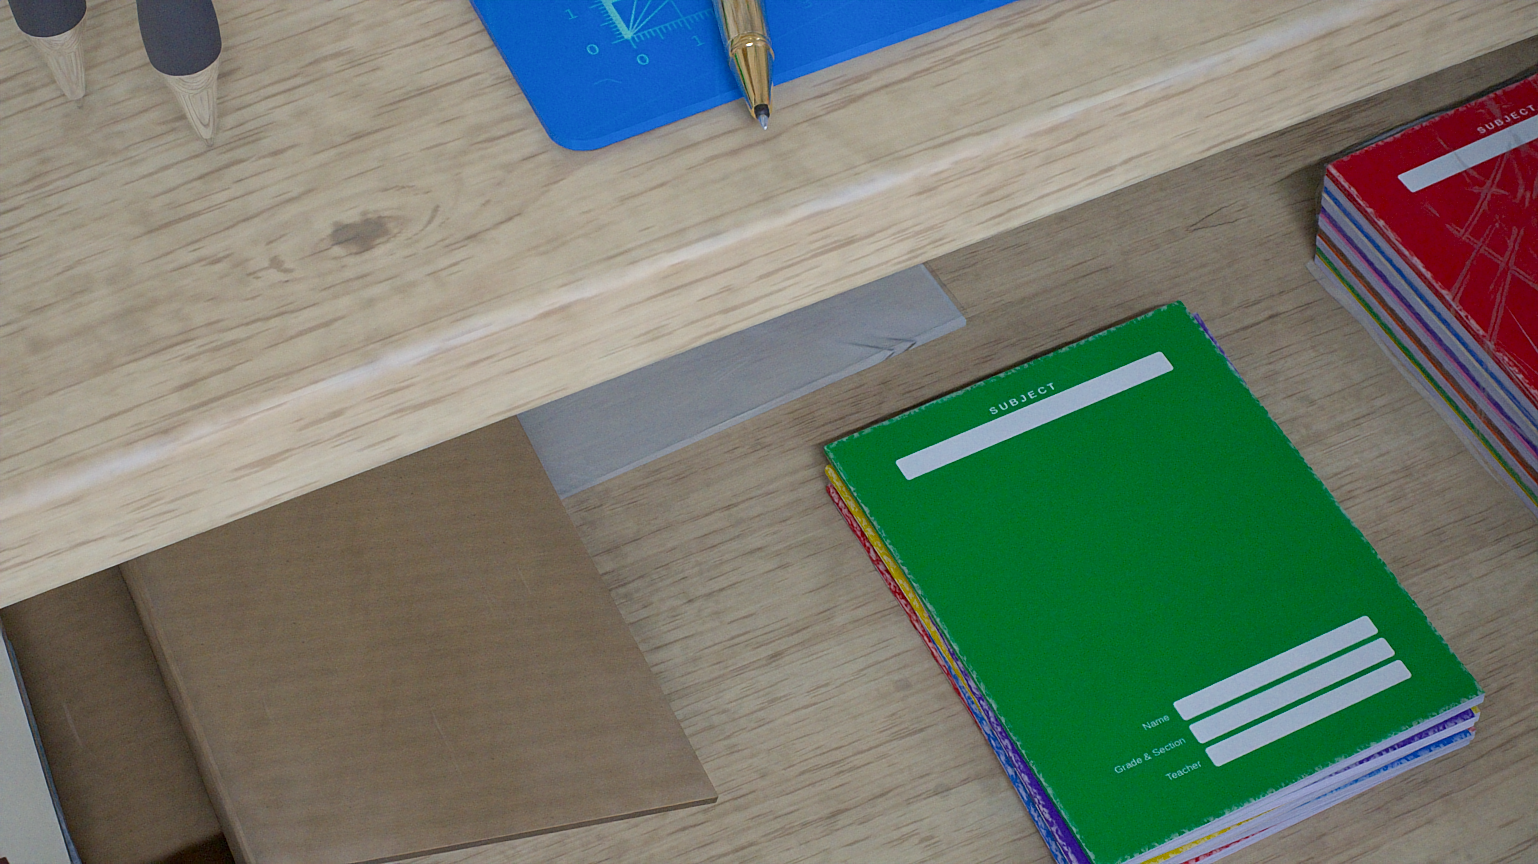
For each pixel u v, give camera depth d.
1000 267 1.153
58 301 0.476
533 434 1.119
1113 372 1.079
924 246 0.493
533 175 0.485
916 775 1.010
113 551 0.467
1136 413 1.066
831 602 1.059
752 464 1.102
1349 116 1.190
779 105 0.490
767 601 1.061
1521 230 1.071
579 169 0.485
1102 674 0.996
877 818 1.000
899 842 0.994
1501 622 1.028
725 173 0.481
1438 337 1.072
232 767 0.848
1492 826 0.977
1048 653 1.004
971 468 1.057
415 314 0.468
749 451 1.106
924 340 1.133
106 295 0.476
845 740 1.021
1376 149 1.102
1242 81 0.495
